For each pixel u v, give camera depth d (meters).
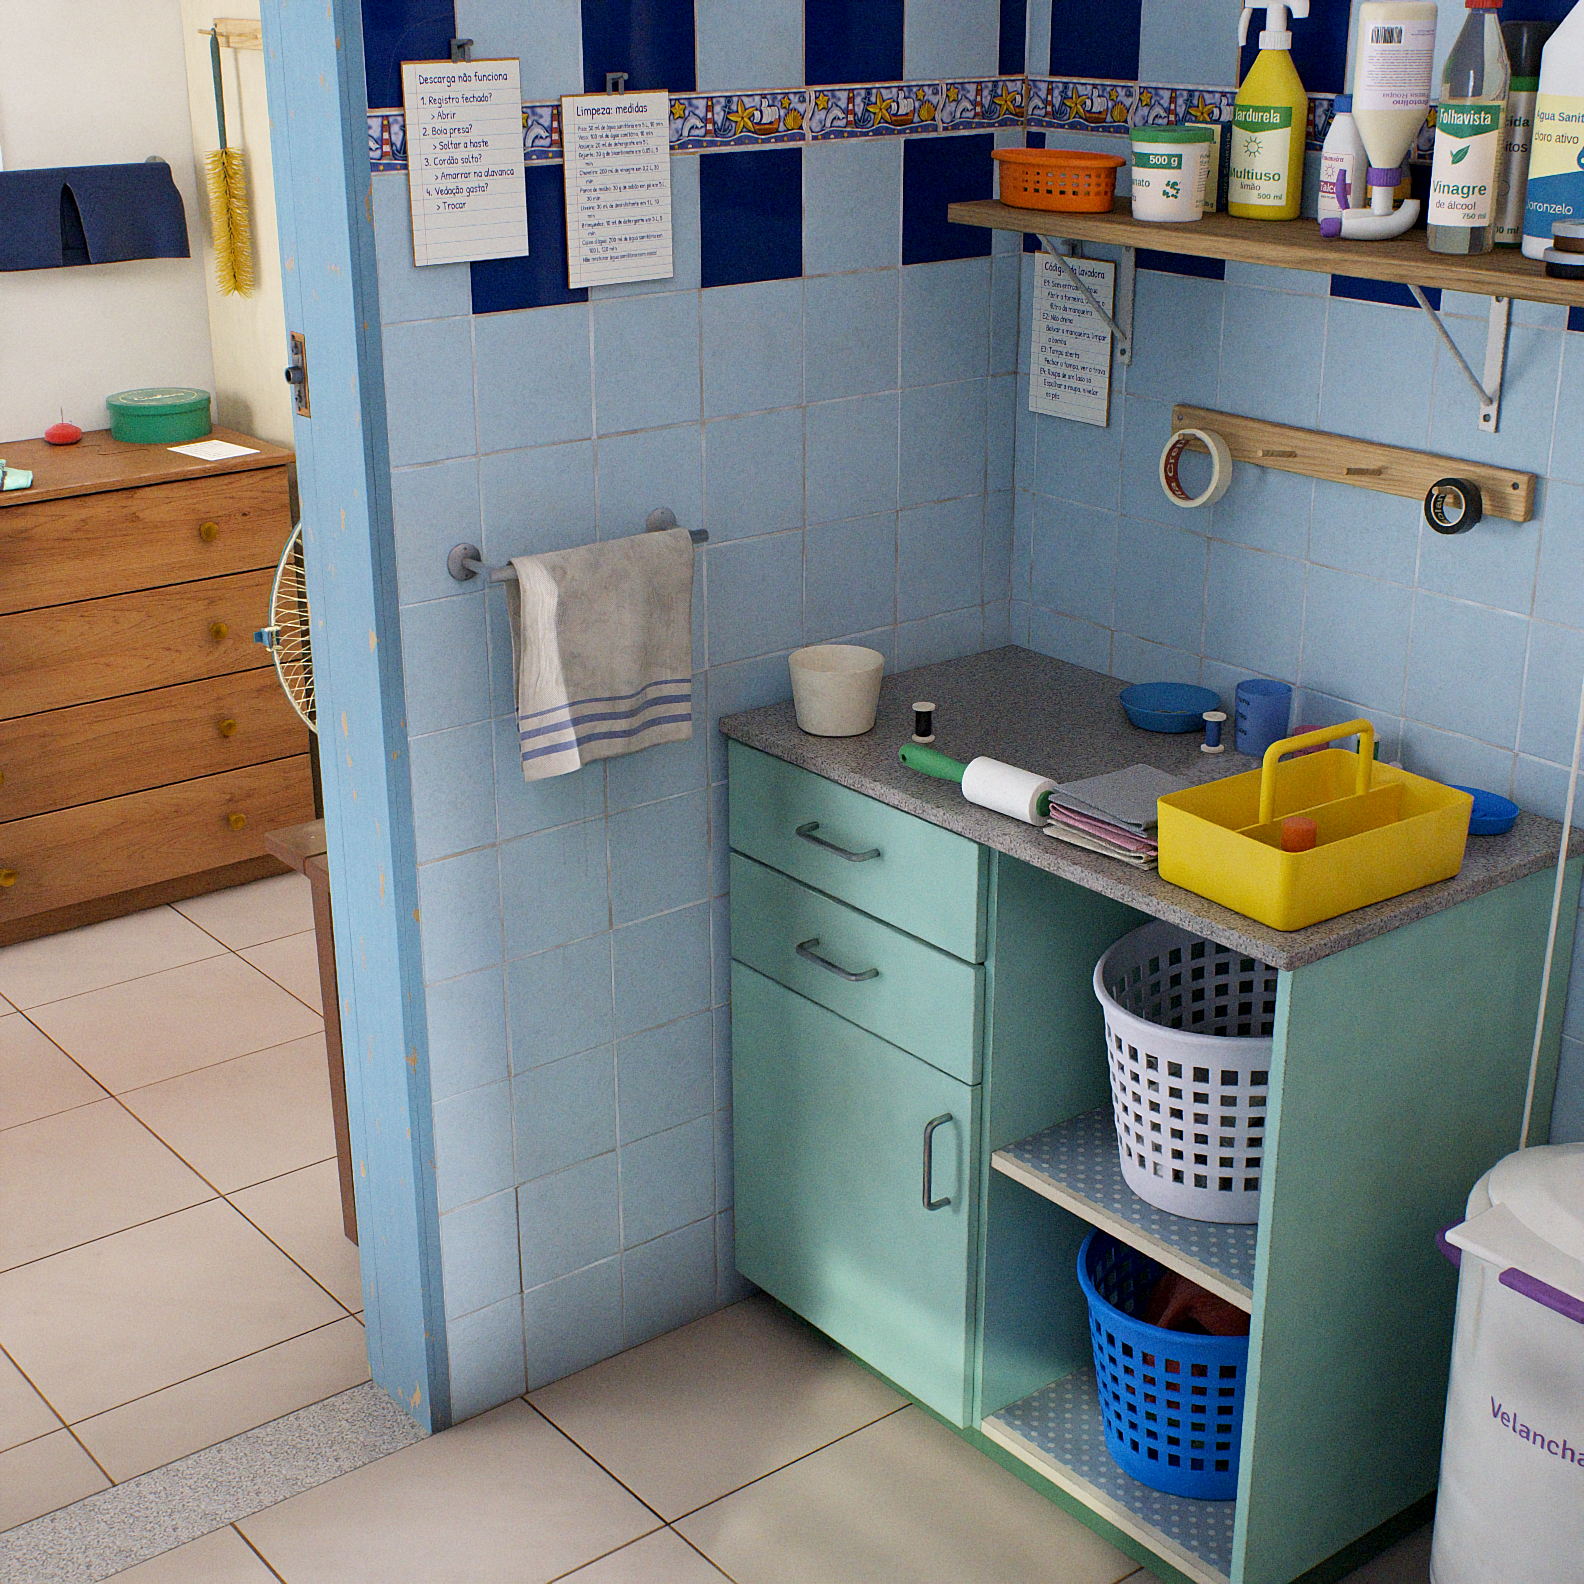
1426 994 2.343
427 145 2.368
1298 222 2.514
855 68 2.689
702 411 2.689
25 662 4.063
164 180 4.330
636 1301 3.020
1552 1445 2.101
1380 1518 2.583
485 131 2.405
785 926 2.804
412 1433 2.866
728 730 2.804
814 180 2.697
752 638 2.831
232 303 4.445
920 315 2.857
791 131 2.657
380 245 2.373
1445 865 2.311
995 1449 2.801
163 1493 2.757
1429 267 2.198
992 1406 2.751
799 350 2.753
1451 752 2.576
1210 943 2.683
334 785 2.665
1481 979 2.402
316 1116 3.636
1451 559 2.518
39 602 4.049
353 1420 2.891
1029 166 2.613
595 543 2.556
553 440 2.571
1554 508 2.402
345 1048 2.807
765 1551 2.655
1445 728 2.576
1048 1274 2.748
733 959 2.915
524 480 2.561
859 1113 2.769
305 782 4.485
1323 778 2.448
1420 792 2.364
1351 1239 2.383
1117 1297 2.749
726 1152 3.048
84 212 4.247
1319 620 2.683
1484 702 2.526
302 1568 2.630
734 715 2.821
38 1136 3.578
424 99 2.352
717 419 2.706
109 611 4.135
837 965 2.737
